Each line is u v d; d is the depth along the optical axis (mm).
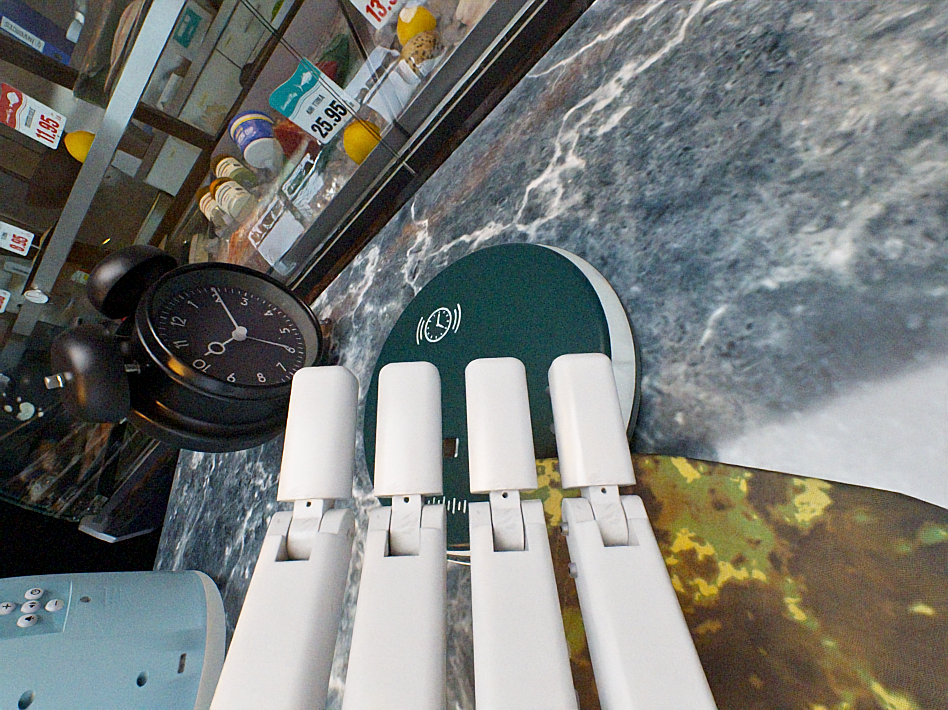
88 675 192
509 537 76
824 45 140
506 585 68
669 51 186
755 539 104
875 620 85
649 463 121
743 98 153
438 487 81
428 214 282
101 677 194
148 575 251
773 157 138
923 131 113
